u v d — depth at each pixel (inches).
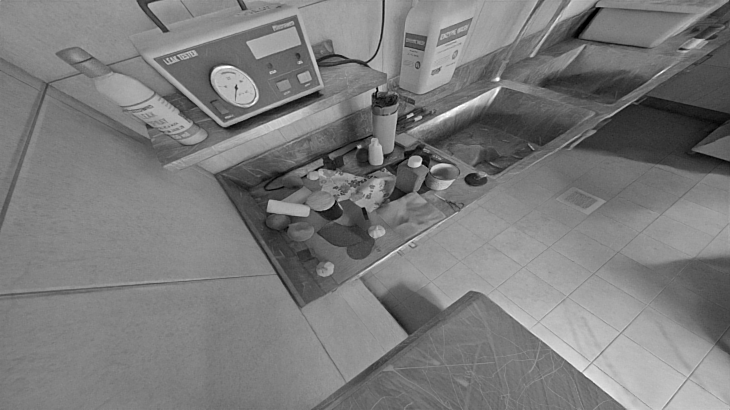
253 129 12.70
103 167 9.16
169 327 5.99
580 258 45.94
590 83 40.10
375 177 23.35
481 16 23.38
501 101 34.20
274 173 26.23
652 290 40.99
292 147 24.07
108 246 6.47
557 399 4.11
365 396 4.48
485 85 33.21
